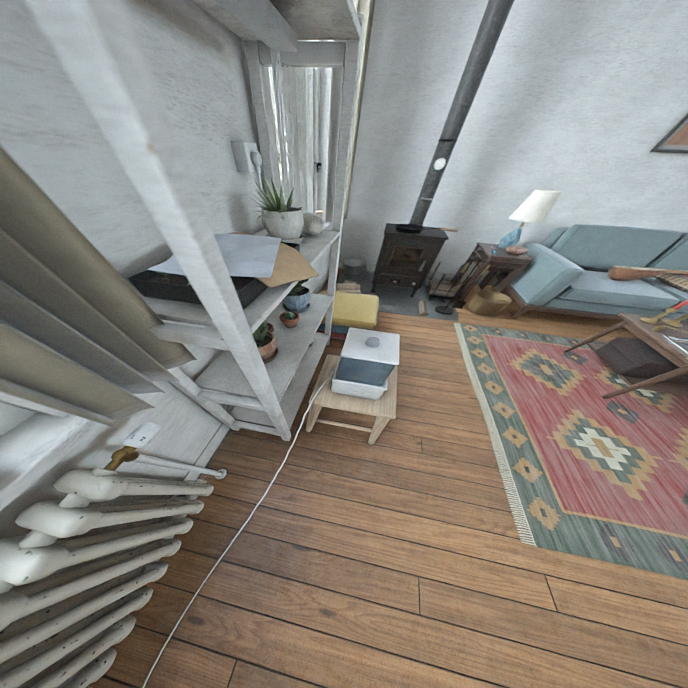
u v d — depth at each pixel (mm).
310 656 608
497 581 734
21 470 347
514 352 1655
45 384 290
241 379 735
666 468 1040
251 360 412
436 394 1324
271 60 574
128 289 325
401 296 2280
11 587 317
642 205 1773
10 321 253
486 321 1981
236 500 876
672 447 1123
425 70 1435
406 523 842
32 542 338
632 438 1152
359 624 654
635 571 767
